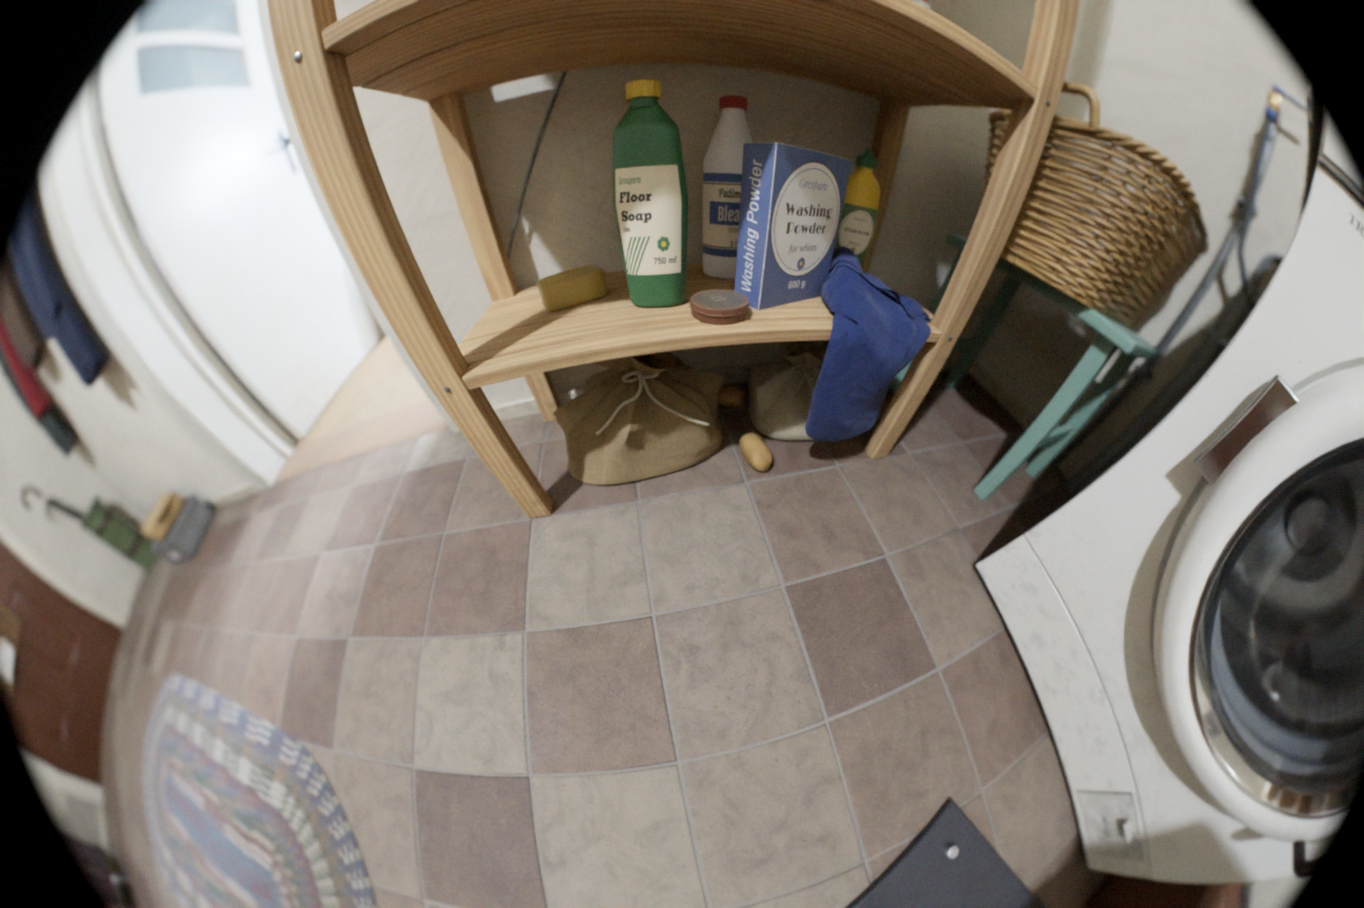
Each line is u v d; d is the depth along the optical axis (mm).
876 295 348
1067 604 257
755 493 552
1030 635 313
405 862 165
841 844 228
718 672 374
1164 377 270
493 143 274
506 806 250
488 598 425
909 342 347
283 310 555
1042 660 286
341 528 486
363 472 590
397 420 704
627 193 247
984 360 786
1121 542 188
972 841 186
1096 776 148
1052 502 523
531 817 246
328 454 631
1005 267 348
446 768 266
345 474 586
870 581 445
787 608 426
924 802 242
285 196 414
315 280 687
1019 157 156
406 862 166
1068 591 257
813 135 342
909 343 348
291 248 526
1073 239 196
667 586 449
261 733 189
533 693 346
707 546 489
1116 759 131
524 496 463
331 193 105
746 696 354
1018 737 264
